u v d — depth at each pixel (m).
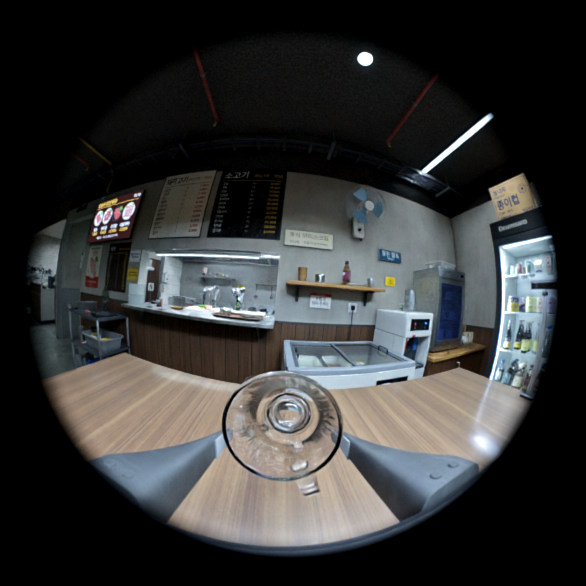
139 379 0.388
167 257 3.636
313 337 1.491
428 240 1.610
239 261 4.477
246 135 1.158
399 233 1.581
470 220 1.310
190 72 0.460
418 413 0.338
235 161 1.497
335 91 0.734
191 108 0.826
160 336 1.397
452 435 0.204
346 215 1.546
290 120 1.109
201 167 1.472
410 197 1.616
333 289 1.514
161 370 0.499
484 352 1.059
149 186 1.424
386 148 1.249
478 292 1.263
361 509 0.107
